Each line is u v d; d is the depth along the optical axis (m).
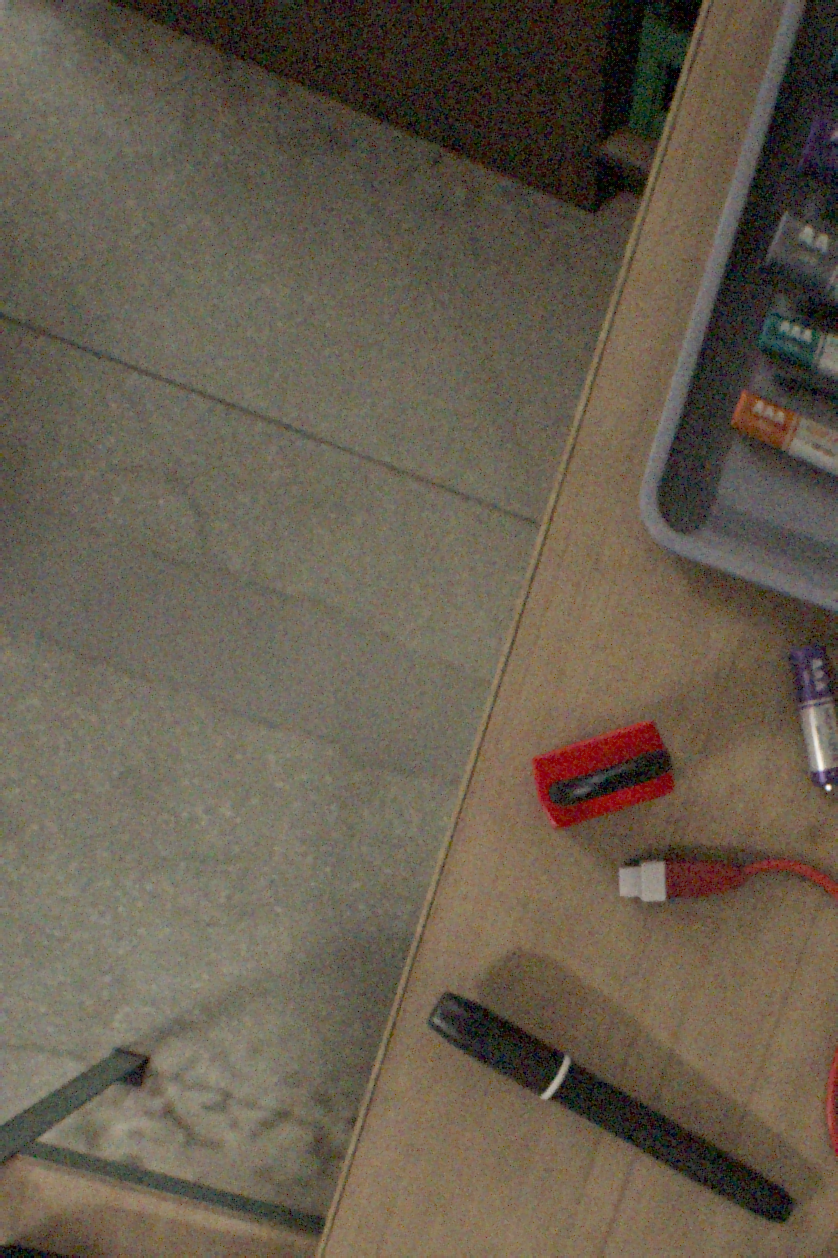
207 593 1.103
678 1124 0.353
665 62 0.862
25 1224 0.889
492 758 0.332
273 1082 1.201
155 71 1.016
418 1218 0.355
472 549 1.125
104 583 1.090
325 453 1.092
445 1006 0.325
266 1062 1.196
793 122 0.307
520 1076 0.332
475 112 0.975
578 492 0.321
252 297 1.059
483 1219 0.358
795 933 0.353
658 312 0.314
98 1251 0.900
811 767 0.336
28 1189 0.884
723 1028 0.356
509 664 0.327
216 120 1.029
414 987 0.342
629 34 0.931
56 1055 1.169
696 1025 0.355
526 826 0.337
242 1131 1.207
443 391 1.094
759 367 0.318
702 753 0.339
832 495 0.327
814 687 0.328
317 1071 1.205
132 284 1.045
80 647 1.098
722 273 0.300
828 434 0.312
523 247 1.079
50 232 1.030
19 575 1.080
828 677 0.330
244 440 1.081
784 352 0.309
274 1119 1.209
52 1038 1.165
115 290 1.045
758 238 0.312
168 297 1.051
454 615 1.134
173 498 1.083
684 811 0.341
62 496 1.071
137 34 1.009
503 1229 0.360
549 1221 0.361
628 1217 0.364
